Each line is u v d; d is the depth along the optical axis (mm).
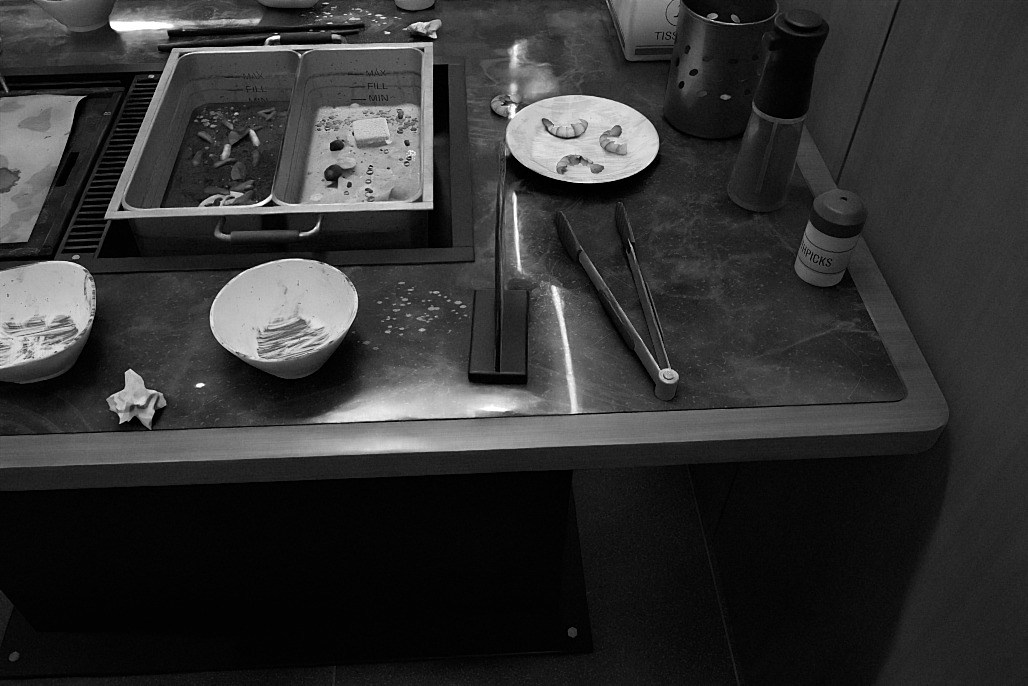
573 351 741
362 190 932
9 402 694
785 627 1130
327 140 995
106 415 687
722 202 882
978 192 675
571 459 686
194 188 930
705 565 1440
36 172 923
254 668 1305
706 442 682
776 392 714
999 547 662
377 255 816
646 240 840
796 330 762
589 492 1534
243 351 698
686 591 1408
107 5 1085
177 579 1238
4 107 1002
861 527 901
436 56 1065
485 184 896
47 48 1074
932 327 750
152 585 1247
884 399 710
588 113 965
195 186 932
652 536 1476
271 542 1181
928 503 766
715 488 1436
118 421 683
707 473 1481
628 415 695
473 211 866
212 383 711
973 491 695
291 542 1183
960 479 714
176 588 1257
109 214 796
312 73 1018
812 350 746
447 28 1118
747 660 1293
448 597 1324
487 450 673
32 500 1078
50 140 959
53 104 995
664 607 1389
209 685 1292
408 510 1143
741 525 1303
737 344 749
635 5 1013
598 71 1051
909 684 807
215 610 1312
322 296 736
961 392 709
